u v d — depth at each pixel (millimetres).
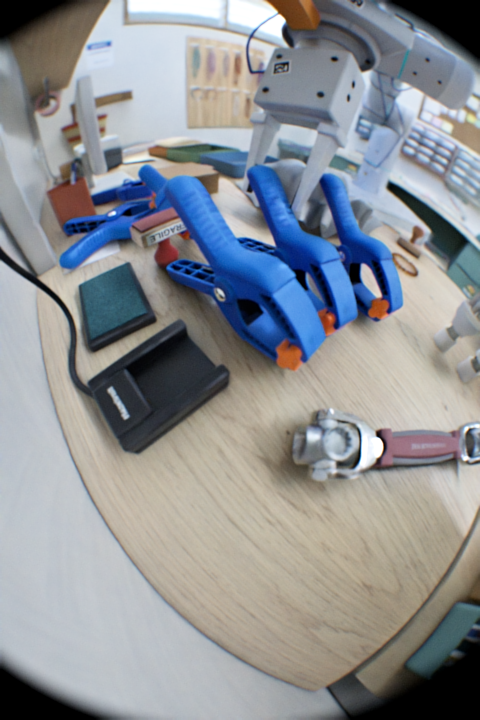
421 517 110
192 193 126
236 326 184
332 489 133
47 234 304
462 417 156
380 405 167
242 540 115
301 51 50
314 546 111
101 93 556
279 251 173
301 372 181
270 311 138
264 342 168
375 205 511
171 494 130
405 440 122
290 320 129
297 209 162
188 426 155
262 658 51
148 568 99
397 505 120
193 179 125
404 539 102
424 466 135
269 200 158
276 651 55
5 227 159
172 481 135
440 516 105
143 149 706
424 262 316
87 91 137
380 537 108
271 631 70
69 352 180
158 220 183
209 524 120
